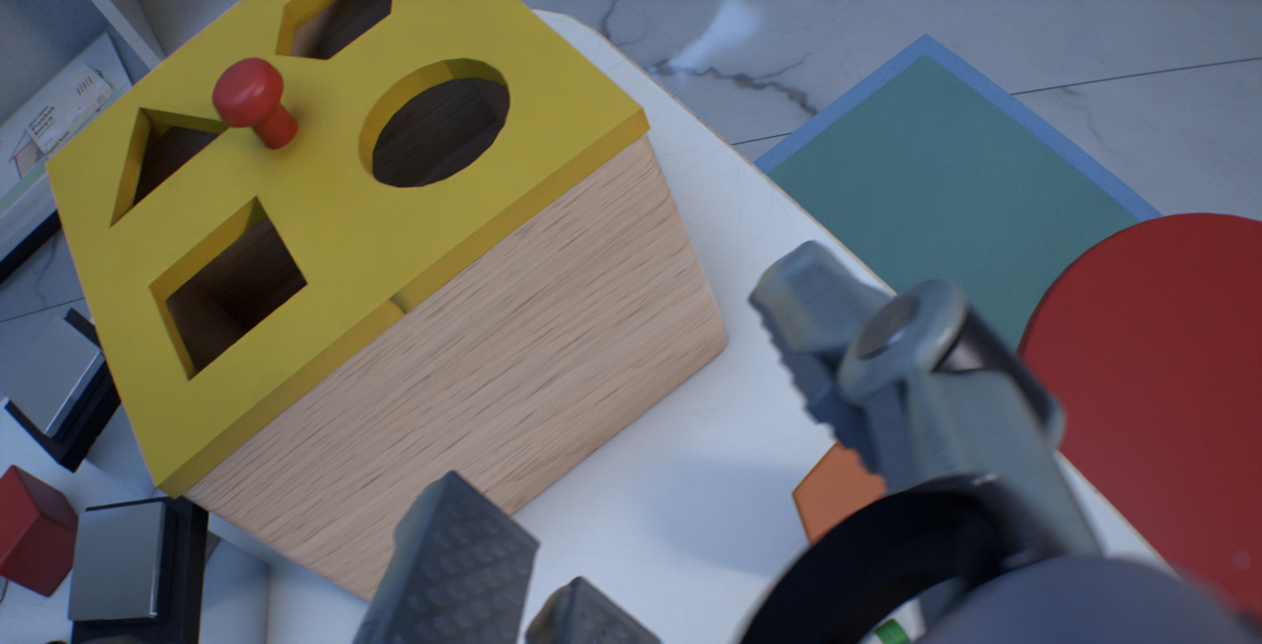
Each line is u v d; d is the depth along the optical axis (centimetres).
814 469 31.6
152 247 30.6
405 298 27.2
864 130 103.1
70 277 129.3
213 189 31.0
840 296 11.9
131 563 32.9
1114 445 53.0
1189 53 97.2
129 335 29.1
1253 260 55.1
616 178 28.8
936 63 104.7
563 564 36.5
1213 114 93.0
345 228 28.5
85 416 38.1
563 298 31.0
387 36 32.0
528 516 37.8
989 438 7.9
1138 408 53.5
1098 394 54.6
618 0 122.9
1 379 124.6
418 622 12.2
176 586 33.1
